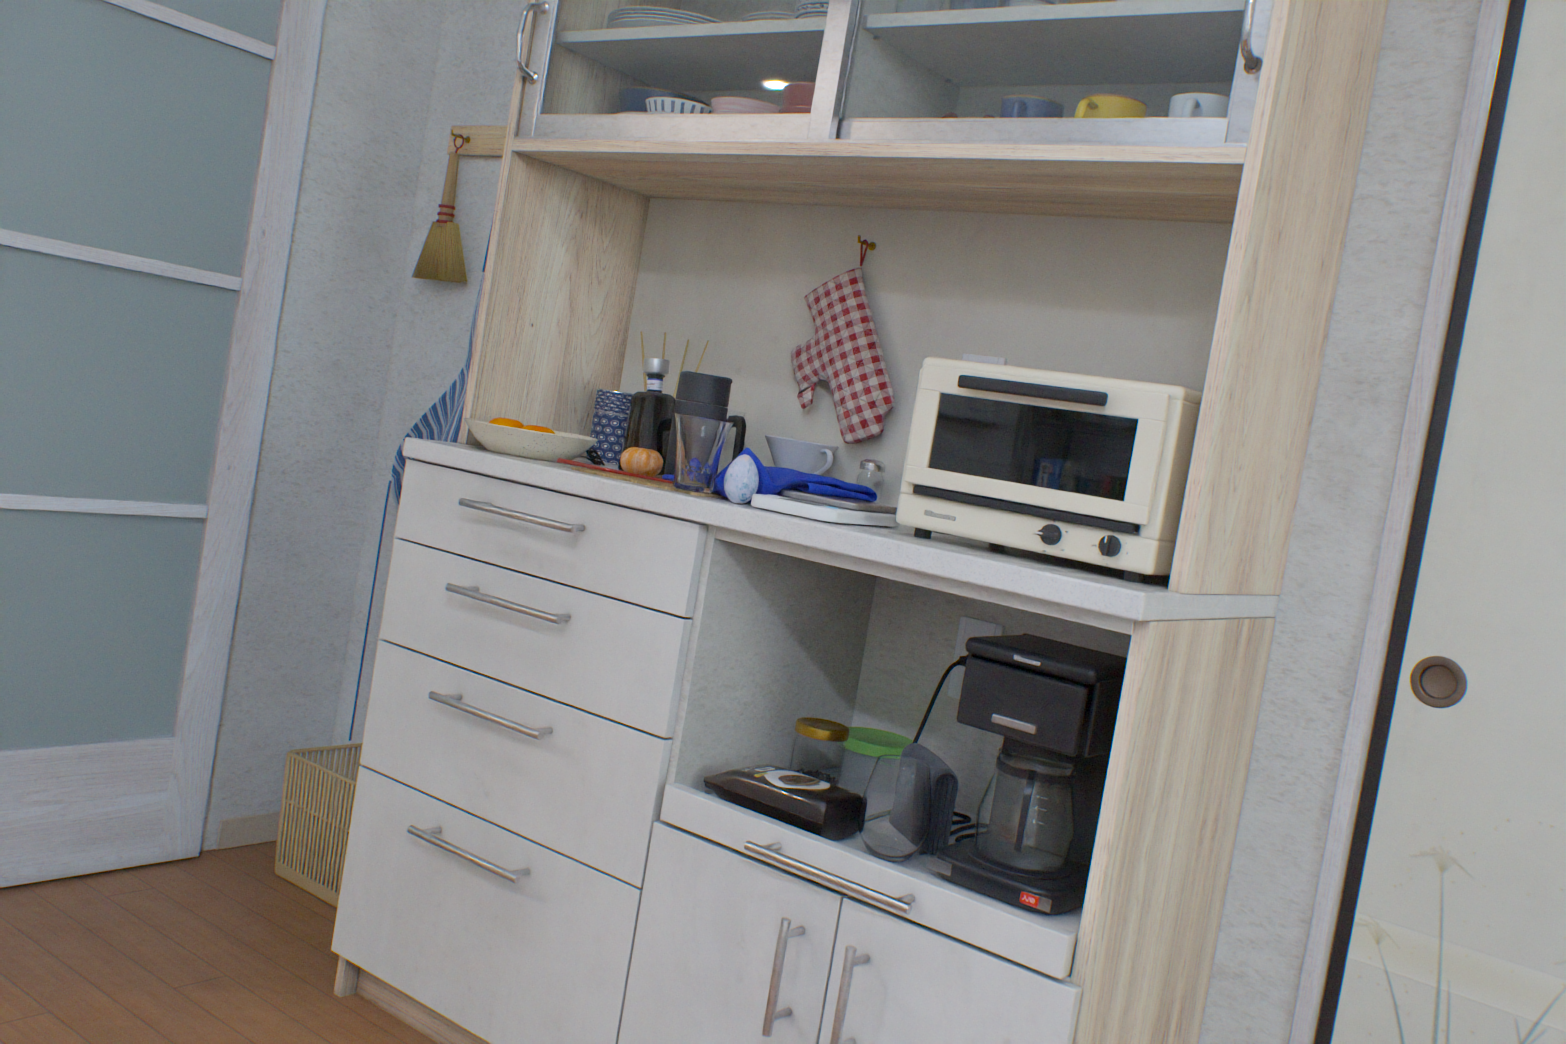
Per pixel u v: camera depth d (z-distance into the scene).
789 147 1.900
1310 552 1.802
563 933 1.923
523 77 2.225
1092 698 1.597
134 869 2.612
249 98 2.559
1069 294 2.002
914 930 1.600
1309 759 1.787
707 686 1.874
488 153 2.762
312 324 2.768
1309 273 1.705
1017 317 2.049
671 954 1.809
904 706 2.122
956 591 1.617
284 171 2.623
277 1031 2.085
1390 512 1.740
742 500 1.844
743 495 1.839
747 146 1.944
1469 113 1.714
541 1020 1.938
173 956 2.277
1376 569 1.746
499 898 2.001
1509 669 1.682
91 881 2.524
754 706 1.965
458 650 2.084
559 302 2.363
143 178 2.429
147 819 2.613
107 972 2.184
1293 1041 1.771
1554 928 1.638
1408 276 1.752
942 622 2.092
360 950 2.176
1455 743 1.712
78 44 2.308
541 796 1.964
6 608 2.362
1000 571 1.554
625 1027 1.847
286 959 2.335
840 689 2.134
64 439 2.393
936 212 2.141
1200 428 1.540
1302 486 1.813
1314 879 1.775
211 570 2.636
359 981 2.250
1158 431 1.559
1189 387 1.890
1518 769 1.670
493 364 2.271
